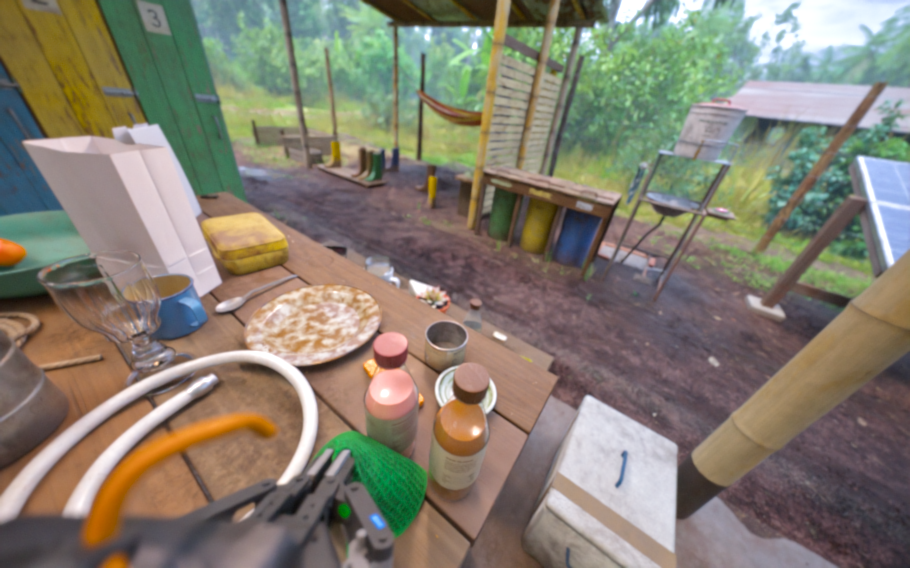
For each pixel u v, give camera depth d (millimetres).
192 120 1617
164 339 483
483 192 2693
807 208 4151
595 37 5859
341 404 426
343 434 324
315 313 580
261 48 13572
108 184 428
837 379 623
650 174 2089
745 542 964
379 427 310
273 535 81
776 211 4297
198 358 464
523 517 948
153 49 1410
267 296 613
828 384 634
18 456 323
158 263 507
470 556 852
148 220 473
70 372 418
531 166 3828
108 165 417
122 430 362
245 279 653
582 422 927
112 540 66
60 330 478
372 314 573
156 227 486
